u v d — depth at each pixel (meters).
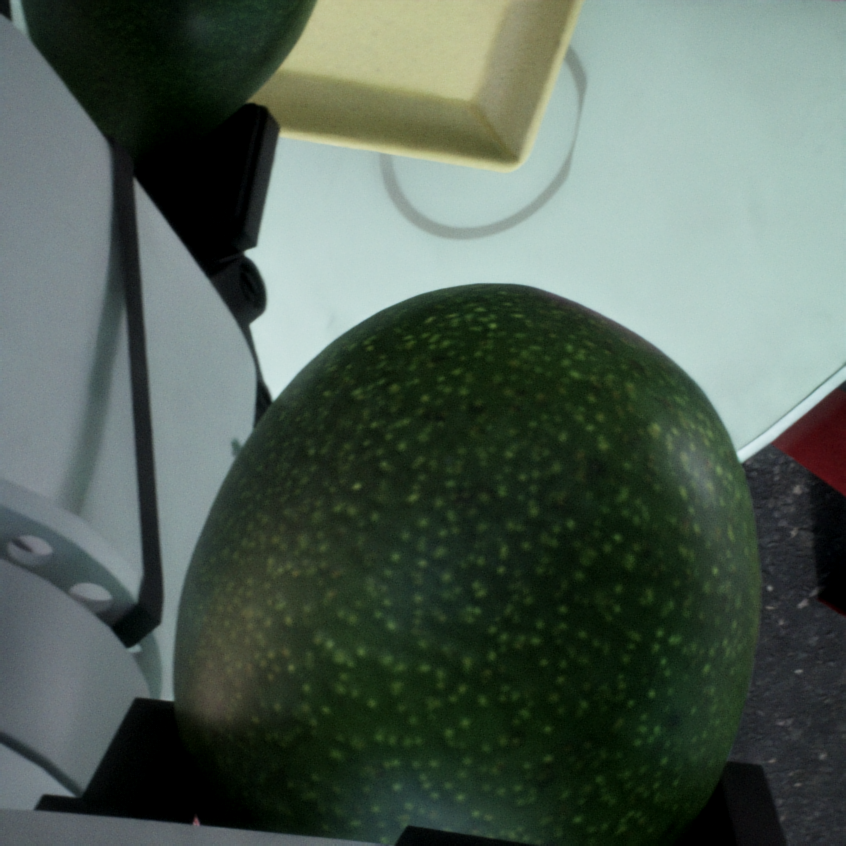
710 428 0.229
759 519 1.850
